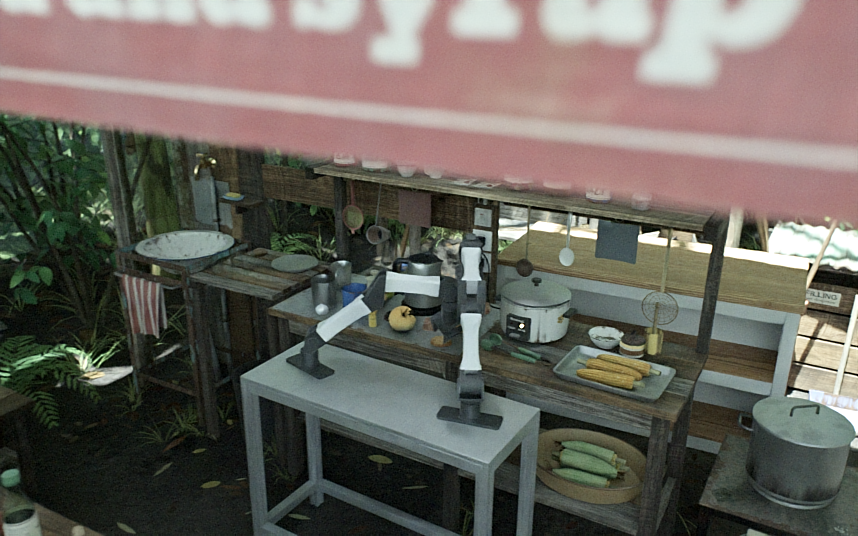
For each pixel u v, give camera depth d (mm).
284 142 311
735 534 2816
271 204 6487
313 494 3121
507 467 2919
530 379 2564
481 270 2766
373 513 2958
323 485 3065
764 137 223
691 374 2586
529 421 2376
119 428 3703
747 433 3244
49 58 364
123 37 336
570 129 250
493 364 2636
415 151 282
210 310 4139
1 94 391
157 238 3776
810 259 3858
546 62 247
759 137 224
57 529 1747
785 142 221
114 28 337
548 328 2736
